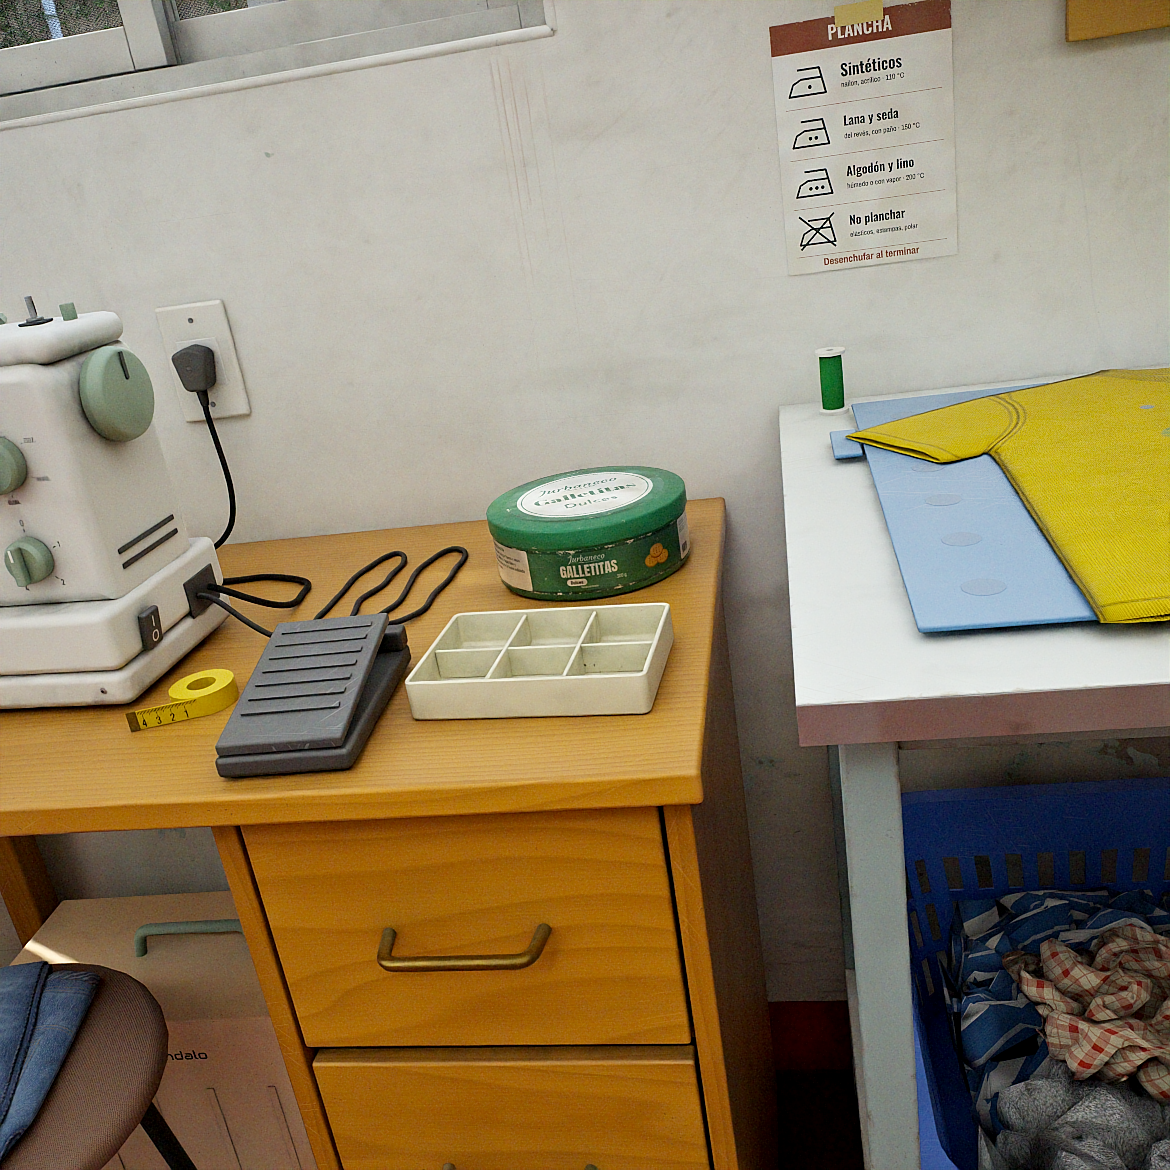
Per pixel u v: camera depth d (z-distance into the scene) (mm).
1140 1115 913
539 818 740
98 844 1438
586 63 1017
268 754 737
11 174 1127
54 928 1354
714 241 1059
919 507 759
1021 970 979
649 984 779
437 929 786
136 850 1433
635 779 684
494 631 877
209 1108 1214
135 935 1270
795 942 1348
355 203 1091
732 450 1132
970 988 1073
